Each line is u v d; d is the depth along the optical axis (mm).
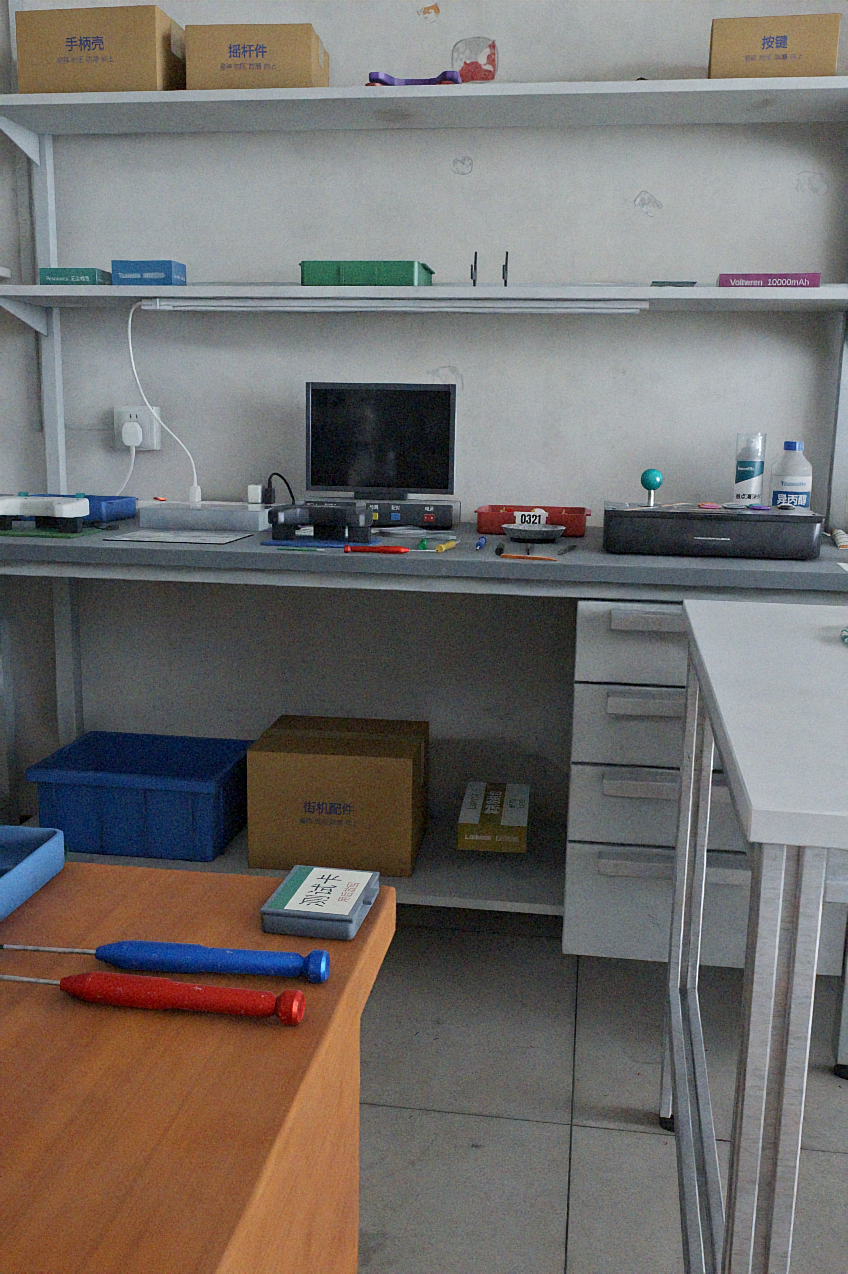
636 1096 1690
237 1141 356
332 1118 483
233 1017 430
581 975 2058
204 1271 301
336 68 2147
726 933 1728
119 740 2330
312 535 1938
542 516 1991
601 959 2121
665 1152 1560
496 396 2219
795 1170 735
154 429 2295
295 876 535
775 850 698
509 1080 1725
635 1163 1536
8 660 2405
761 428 2160
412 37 2118
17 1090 380
